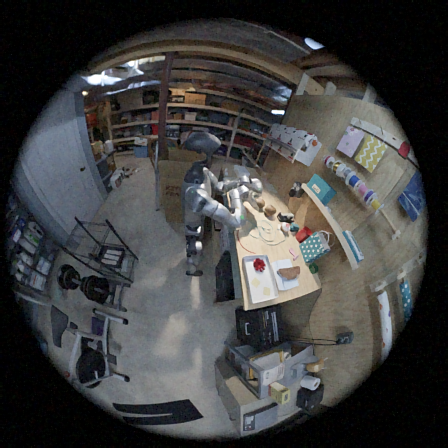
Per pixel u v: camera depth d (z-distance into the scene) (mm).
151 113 2183
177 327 898
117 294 912
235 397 217
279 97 962
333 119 313
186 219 581
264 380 254
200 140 327
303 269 563
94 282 589
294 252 629
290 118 722
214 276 1332
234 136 3062
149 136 2775
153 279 1147
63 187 626
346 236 348
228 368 581
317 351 325
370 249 247
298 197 790
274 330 608
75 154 651
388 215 148
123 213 1580
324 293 481
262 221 734
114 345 548
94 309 662
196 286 1217
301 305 633
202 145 338
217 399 385
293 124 711
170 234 1555
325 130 419
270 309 719
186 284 1207
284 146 719
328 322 370
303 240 664
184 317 981
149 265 1231
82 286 490
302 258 613
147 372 482
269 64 311
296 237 701
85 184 1039
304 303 613
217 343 861
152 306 967
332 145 411
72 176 736
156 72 545
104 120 1952
